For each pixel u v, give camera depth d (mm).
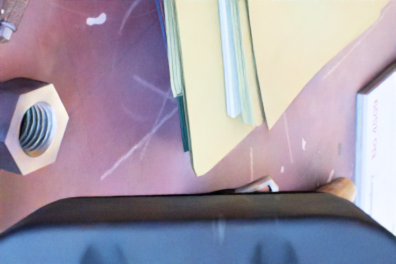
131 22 420
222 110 452
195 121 433
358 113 652
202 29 423
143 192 453
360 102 647
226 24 434
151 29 433
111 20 408
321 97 600
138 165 445
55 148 366
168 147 463
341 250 92
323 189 599
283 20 469
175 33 413
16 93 345
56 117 363
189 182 486
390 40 681
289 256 93
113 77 416
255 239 92
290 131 572
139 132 441
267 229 92
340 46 524
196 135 436
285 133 567
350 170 662
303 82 496
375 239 92
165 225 92
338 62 612
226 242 92
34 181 385
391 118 688
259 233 92
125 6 414
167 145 462
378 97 659
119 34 414
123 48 418
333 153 632
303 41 492
